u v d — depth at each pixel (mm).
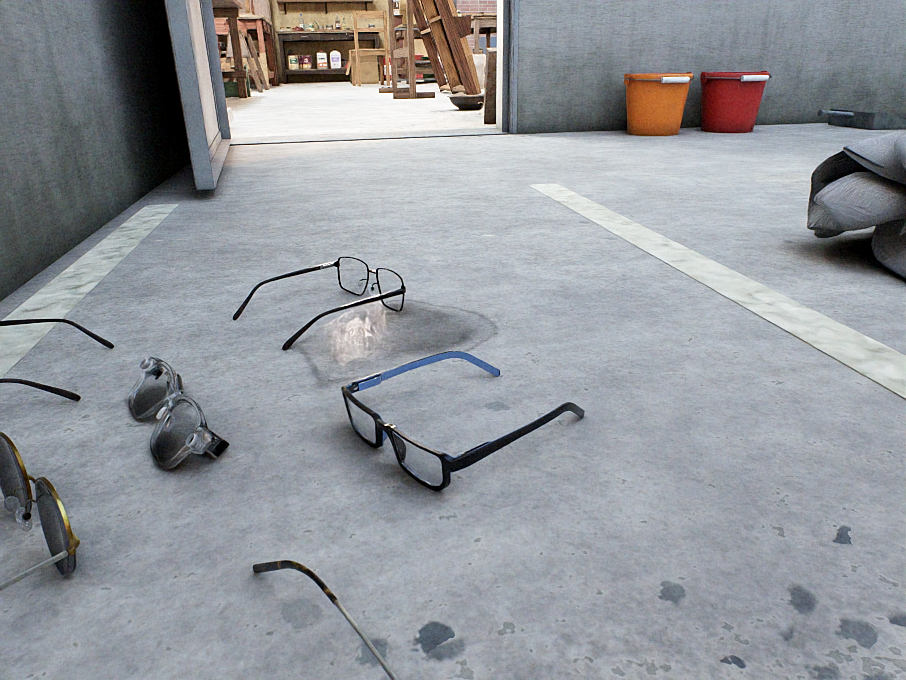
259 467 406
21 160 792
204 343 592
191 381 520
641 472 393
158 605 302
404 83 9315
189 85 1164
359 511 364
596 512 359
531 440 429
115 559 332
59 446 433
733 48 2314
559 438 431
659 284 723
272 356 563
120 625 292
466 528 349
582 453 414
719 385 496
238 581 316
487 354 558
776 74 2380
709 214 1045
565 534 343
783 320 613
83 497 381
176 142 1626
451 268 795
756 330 595
